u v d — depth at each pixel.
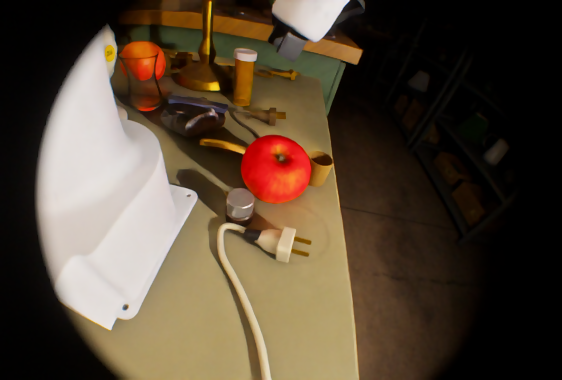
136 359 0.120
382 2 17.602
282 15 0.160
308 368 0.139
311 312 0.167
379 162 1.895
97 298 0.111
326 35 0.624
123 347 0.123
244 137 0.316
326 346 0.151
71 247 0.091
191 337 0.138
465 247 1.379
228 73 0.402
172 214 0.184
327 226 0.231
